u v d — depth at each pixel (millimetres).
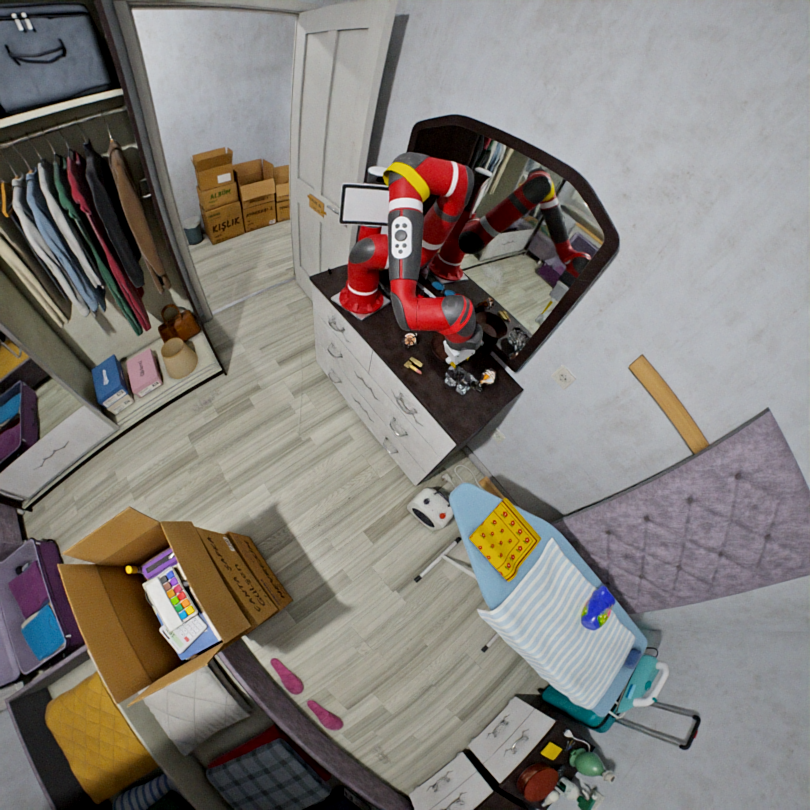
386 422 1544
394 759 996
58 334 1010
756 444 499
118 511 1250
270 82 1521
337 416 1894
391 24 488
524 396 1326
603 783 573
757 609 613
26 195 373
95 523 1159
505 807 597
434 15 463
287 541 1485
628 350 828
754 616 628
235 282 2239
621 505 956
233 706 832
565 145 589
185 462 1515
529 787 618
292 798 630
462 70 593
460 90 659
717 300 511
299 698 1092
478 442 1808
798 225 241
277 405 1831
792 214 241
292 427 1790
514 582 815
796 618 449
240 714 823
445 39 524
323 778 781
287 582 1384
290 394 1887
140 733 568
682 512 757
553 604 799
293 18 1045
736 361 532
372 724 1095
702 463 669
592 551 1133
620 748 691
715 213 395
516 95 564
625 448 1011
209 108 1409
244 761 692
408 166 569
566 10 277
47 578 764
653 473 942
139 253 1073
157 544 689
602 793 530
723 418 629
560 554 883
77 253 637
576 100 464
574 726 1017
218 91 1319
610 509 1002
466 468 1932
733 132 245
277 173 2457
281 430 1764
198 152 1713
